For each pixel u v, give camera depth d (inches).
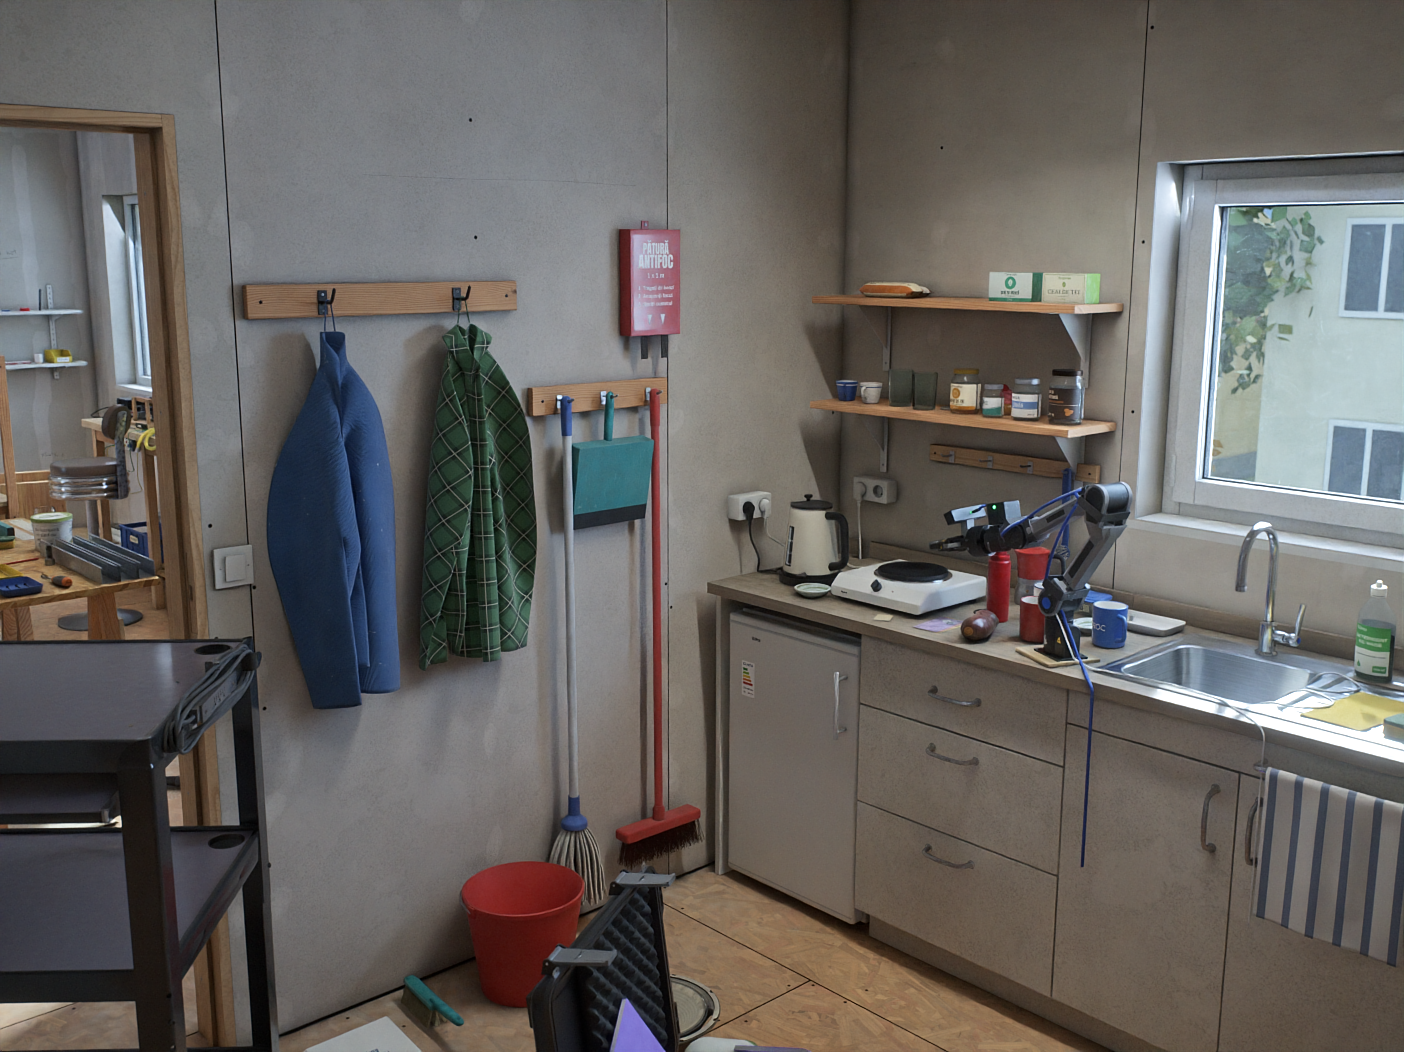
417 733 131.87
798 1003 132.30
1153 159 132.73
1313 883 103.31
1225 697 126.28
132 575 167.41
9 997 85.78
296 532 119.30
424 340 126.34
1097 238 138.18
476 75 126.08
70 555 170.79
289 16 113.54
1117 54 134.09
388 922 132.69
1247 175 131.18
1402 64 115.39
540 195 132.64
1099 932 120.94
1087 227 138.84
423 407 127.26
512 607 132.28
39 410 341.74
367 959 131.68
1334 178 124.50
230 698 96.18
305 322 118.27
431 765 133.47
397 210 122.64
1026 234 144.15
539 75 130.64
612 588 145.77
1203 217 134.00
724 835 158.90
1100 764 118.70
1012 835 126.58
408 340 125.23
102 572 168.63
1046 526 123.02
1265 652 124.54
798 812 148.49
